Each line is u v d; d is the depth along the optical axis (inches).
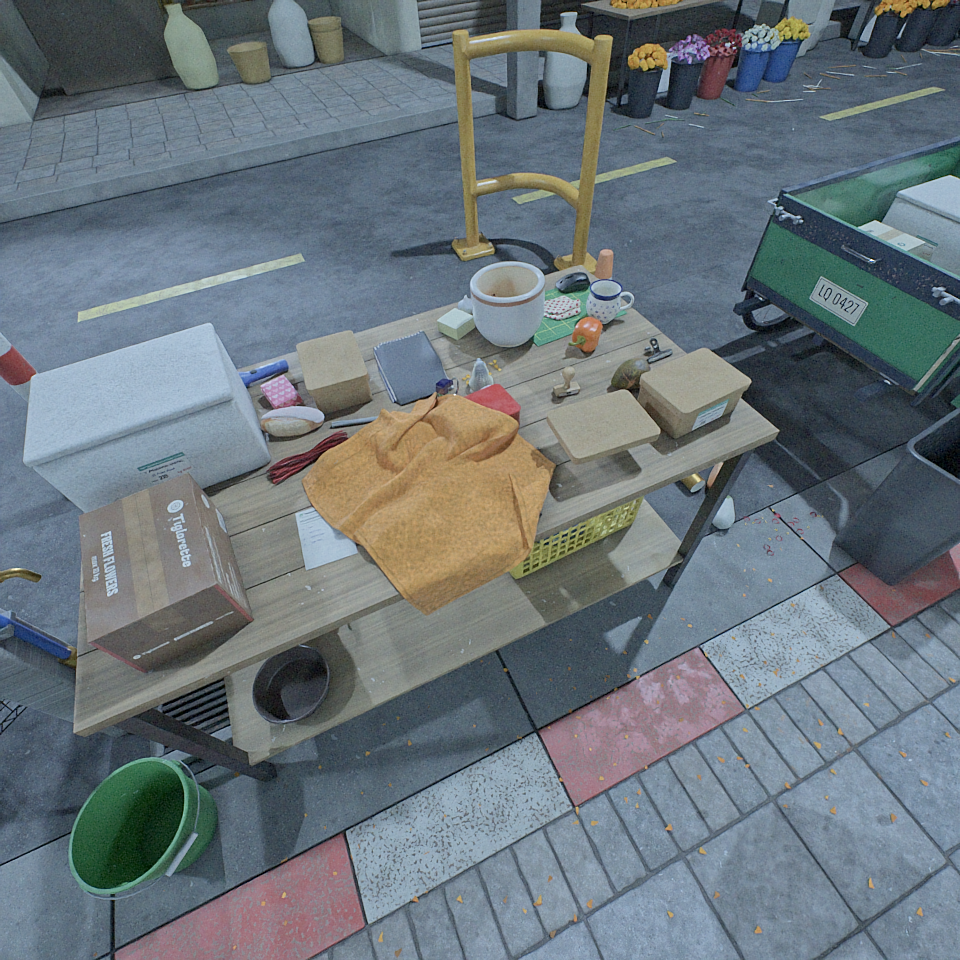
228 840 54.17
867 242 64.20
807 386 91.76
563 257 121.84
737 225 129.19
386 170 164.10
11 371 65.32
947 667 60.98
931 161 80.90
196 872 52.61
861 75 195.06
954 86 181.97
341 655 57.97
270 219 146.70
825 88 187.76
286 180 163.70
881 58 206.58
